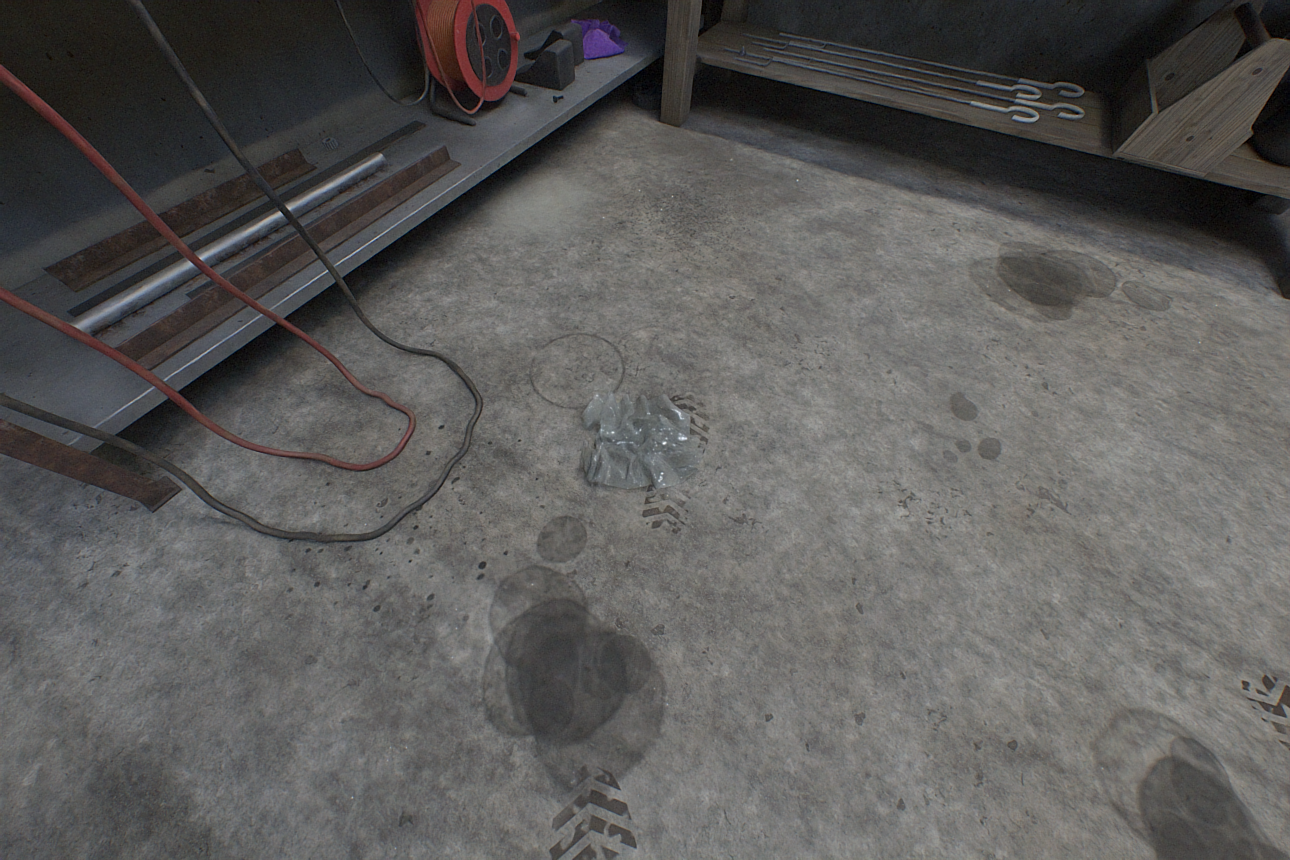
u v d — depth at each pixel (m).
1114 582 0.711
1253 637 0.668
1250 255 1.198
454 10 1.034
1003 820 0.549
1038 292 1.102
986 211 1.301
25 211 0.793
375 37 1.163
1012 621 0.677
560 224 1.238
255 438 0.840
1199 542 0.750
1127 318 1.054
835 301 1.075
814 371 0.950
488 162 1.081
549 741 0.587
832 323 1.032
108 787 0.555
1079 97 1.291
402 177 0.984
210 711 0.601
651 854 0.528
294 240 0.841
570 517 0.761
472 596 0.687
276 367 0.938
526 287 1.089
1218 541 0.751
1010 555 0.733
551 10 1.633
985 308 1.067
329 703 0.607
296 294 0.815
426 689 0.618
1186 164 1.043
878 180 1.390
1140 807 0.556
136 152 0.880
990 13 1.383
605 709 0.606
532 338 0.994
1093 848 0.535
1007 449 0.847
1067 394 0.924
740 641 0.657
